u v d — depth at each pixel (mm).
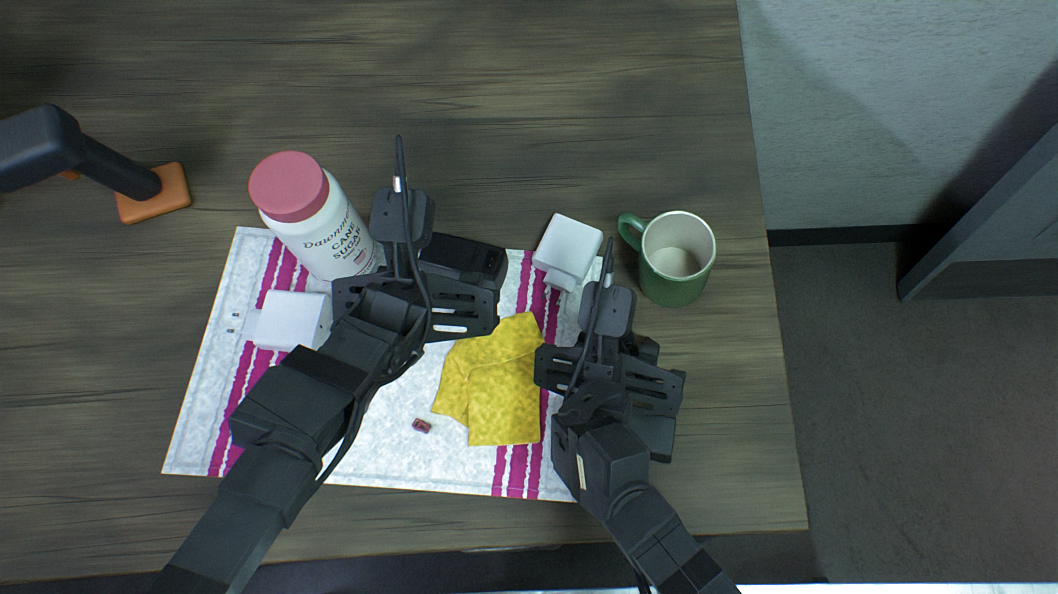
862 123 1452
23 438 846
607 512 590
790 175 1620
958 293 1852
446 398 853
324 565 1655
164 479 832
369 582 1644
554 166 983
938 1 1160
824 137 1489
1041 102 1424
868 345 1860
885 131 1482
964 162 1611
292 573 1649
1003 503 1731
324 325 887
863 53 1261
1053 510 1728
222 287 911
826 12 1166
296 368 572
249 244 932
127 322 896
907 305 1900
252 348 884
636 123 1010
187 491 828
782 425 864
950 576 1672
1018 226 1516
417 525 817
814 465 1751
